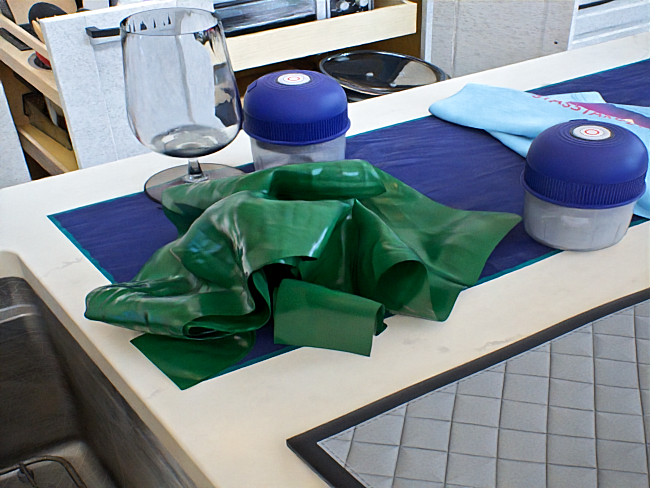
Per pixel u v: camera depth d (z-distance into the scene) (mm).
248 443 511
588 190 625
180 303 547
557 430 509
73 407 797
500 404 524
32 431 801
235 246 530
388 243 565
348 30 2162
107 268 664
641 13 2621
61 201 752
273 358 574
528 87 944
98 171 797
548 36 2069
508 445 499
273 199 584
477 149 821
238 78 2782
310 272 586
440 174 781
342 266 608
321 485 484
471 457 491
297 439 502
